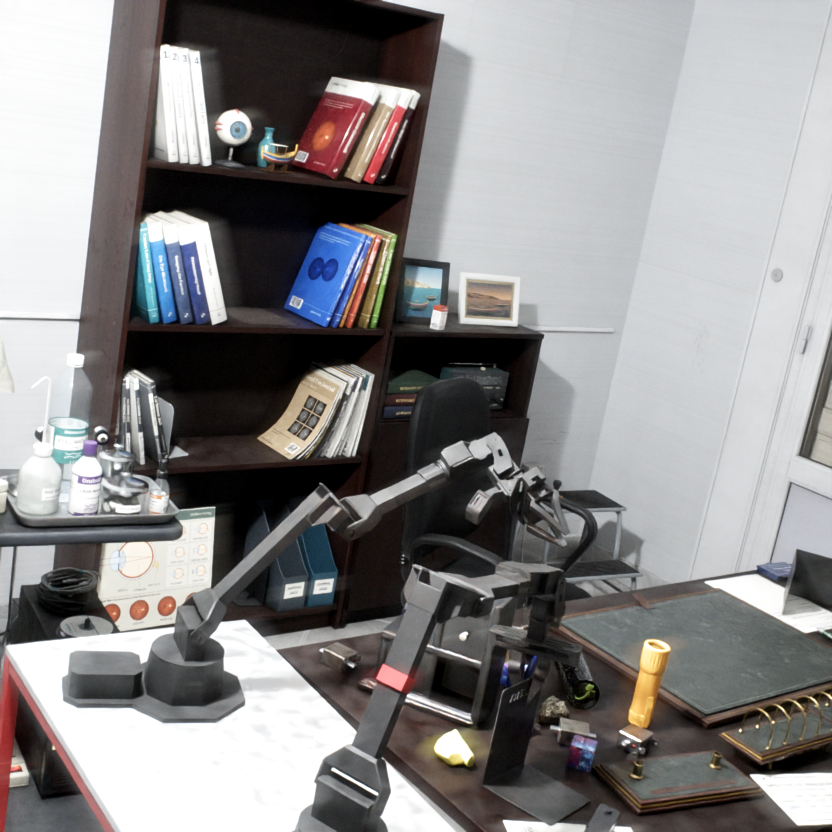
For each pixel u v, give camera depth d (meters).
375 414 4.009
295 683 2.202
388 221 3.907
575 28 4.417
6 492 2.562
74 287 3.576
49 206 3.458
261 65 3.683
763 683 2.521
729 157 4.631
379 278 3.869
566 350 4.895
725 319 4.660
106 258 3.441
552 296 4.757
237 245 3.820
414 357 4.389
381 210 3.935
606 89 4.597
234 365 3.946
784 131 4.440
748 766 2.206
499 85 4.288
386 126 3.709
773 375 4.481
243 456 3.831
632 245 4.940
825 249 4.308
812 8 4.340
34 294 3.510
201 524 3.833
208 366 3.890
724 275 4.659
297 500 4.254
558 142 4.534
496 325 4.340
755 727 2.274
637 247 4.961
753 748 2.195
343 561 4.139
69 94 3.396
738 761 2.218
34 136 3.374
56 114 3.392
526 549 5.089
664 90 4.782
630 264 4.967
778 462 4.464
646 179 4.873
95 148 3.487
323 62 3.806
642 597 2.837
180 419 3.887
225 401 3.967
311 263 3.929
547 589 1.944
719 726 2.337
